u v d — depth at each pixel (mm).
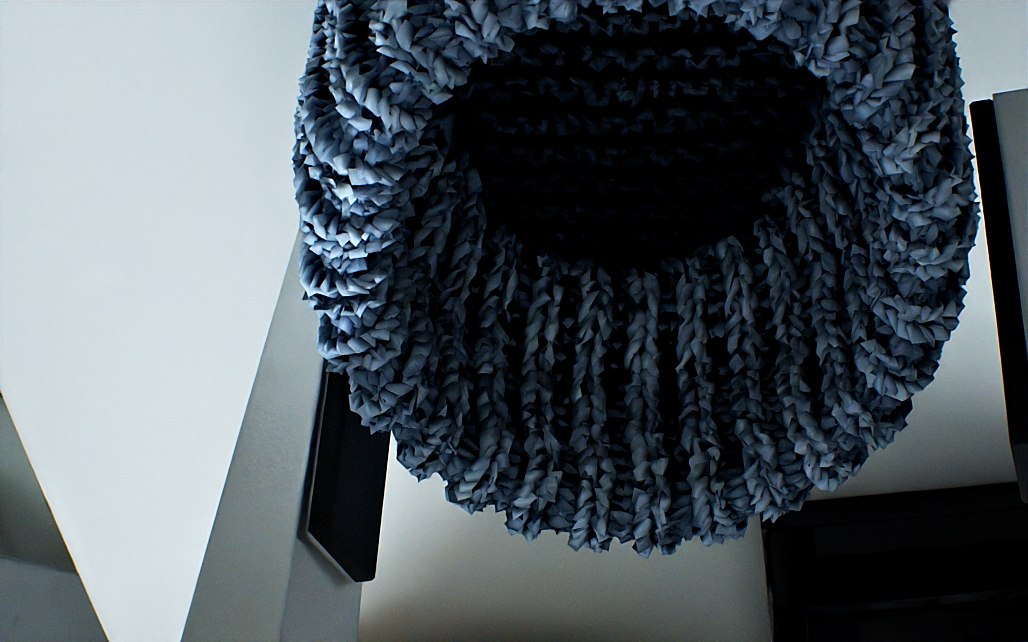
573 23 175
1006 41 180
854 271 136
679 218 199
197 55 184
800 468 132
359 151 118
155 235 208
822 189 140
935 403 232
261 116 192
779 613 242
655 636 284
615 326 148
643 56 179
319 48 133
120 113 191
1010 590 238
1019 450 121
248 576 135
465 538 261
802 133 145
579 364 145
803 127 145
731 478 135
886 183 120
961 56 182
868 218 132
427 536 261
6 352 227
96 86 188
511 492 134
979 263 209
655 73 181
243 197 202
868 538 246
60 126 193
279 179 200
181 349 225
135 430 240
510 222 200
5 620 461
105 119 192
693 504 134
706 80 181
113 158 197
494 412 136
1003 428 236
